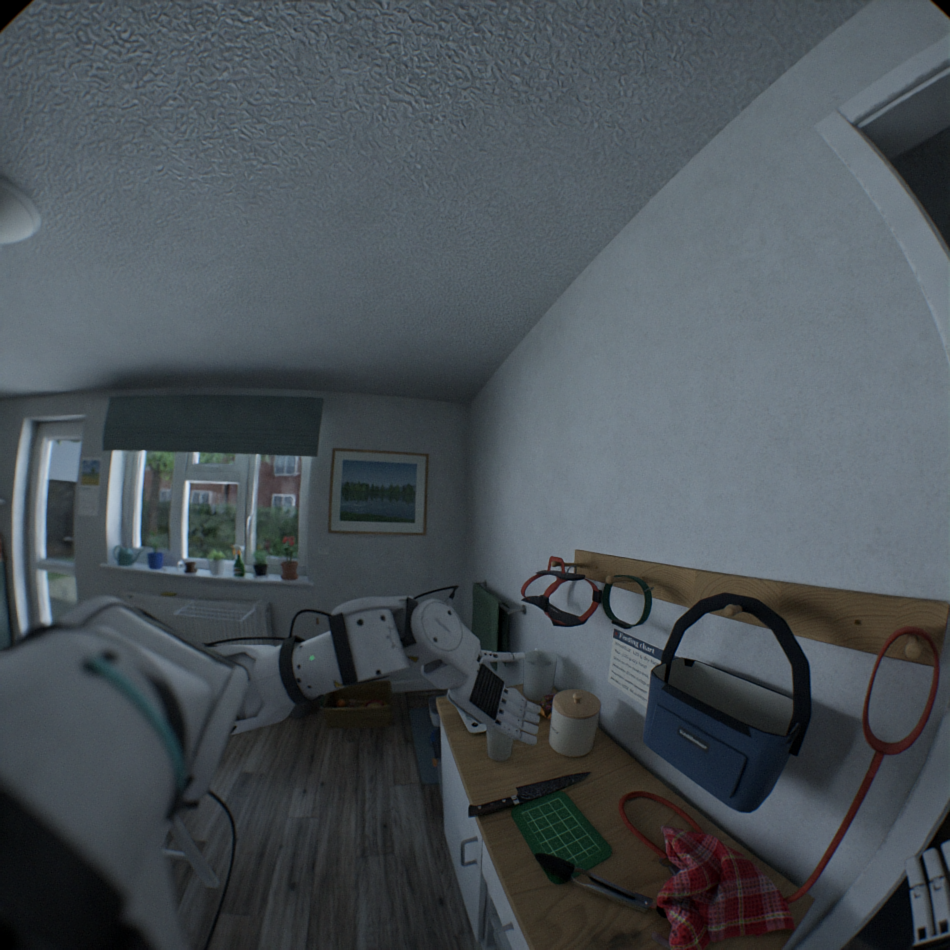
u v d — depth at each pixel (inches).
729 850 8.17
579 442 35.12
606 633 28.25
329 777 40.38
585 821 14.36
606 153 16.28
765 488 14.42
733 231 13.60
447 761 27.64
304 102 10.70
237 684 5.87
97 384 44.75
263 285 32.02
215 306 33.54
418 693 75.86
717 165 12.64
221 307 34.19
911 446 6.31
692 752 11.54
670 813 13.51
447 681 14.01
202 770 3.78
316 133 13.71
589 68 9.19
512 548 53.21
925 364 5.11
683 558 20.50
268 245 25.28
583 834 13.24
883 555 7.55
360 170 18.41
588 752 21.94
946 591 4.40
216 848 18.89
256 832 24.31
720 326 16.61
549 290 37.51
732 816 10.91
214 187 15.49
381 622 12.49
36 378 30.81
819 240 8.40
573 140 15.59
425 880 23.15
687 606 18.94
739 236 13.30
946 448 4.71
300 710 56.43
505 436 58.67
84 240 12.62
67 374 35.46
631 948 5.00
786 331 12.04
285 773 38.40
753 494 15.23
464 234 27.91
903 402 6.47
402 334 49.96
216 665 6.05
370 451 77.01
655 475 23.83
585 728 21.86
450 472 84.95
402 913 17.78
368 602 12.62
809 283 9.88
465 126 14.97
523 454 50.45
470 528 80.34
